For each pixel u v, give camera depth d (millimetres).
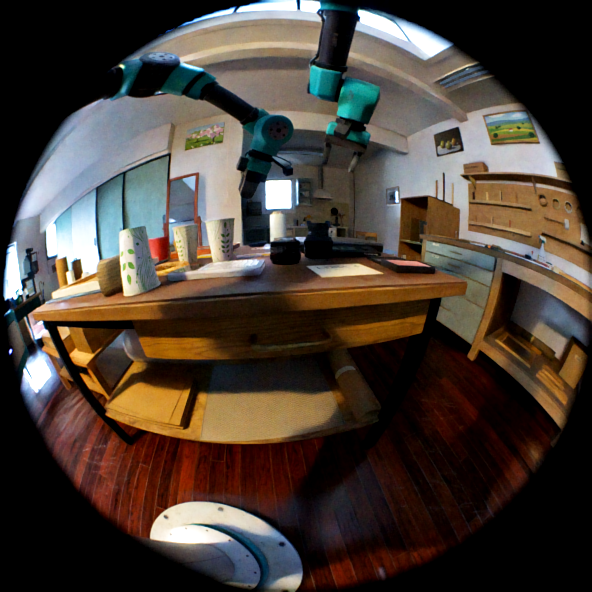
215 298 217
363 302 251
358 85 170
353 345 312
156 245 560
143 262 226
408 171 2230
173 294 222
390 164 2608
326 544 190
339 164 3978
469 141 927
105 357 757
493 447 311
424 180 1962
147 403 466
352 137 284
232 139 1713
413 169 2103
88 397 293
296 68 786
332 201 4672
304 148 3052
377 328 308
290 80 989
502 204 846
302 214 4693
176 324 246
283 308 234
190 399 565
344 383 617
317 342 254
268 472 503
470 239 1461
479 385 731
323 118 1749
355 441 634
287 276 291
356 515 298
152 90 106
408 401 798
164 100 774
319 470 515
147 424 409
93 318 183
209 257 541
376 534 194
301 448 621
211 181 1895
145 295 220
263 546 166
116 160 1214
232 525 232
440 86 517
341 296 241
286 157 3567
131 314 199
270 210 4615
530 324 717
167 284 271
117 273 226
